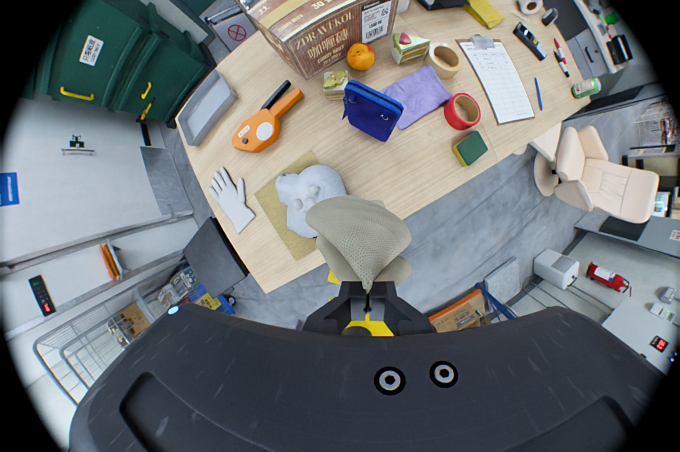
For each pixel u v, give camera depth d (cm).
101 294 42.8
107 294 49.0
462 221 122.5
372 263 9.6
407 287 142.7
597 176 45.2
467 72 29.3
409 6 23.9
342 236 10.7
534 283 119.2
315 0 15.8
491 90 29.2
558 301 82.6
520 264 125.0
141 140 94.9
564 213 101.5
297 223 39.6
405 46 25.1
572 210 97.8
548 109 25.8
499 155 35.1
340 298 8.0
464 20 22.3
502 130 32.7
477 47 25.0
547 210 105.7
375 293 8.3
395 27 27.7
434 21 24.8
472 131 34.7
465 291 138.8
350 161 41.0
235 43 69.9
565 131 54.9
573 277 73.1
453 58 26.7
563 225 105.0
